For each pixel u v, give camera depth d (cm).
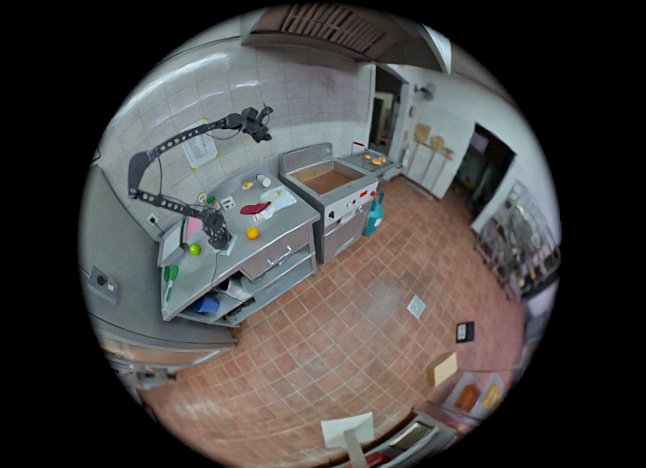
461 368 53.3
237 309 104.2
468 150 234.4
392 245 163.2
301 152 91.1
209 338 63.7
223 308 75.9
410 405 47.9
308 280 140.7
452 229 179.8
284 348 100.3
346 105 86.7
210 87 24.0
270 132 75.4
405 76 65.4
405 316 111.9
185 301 40.6
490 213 119.8
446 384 48.7
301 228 66.9
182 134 18.3
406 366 80.0
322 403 65.8
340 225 102.3
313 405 64.3
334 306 124.4
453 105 69.4
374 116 392.3
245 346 97.8
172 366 32.8
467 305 101.3
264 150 83.6
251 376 79.1
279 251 69.4
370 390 70.9
